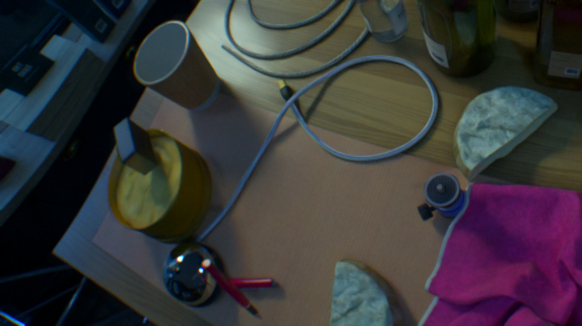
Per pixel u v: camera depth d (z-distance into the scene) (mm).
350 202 481
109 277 428
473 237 441
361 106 552
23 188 978
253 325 398
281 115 534
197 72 517
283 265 441
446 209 436
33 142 1060
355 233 460
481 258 426
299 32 628
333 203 482
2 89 1172
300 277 432
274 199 487
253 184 499
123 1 1336
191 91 518
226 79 593
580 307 392
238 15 661
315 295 420
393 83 567
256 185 498
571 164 487
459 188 423
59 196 1093
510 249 437
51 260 1096
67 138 1088
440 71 571
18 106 1029
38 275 1067
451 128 525
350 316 383
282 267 439
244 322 400
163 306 408
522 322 358
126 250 447
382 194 485
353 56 596
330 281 429
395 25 570
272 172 507
